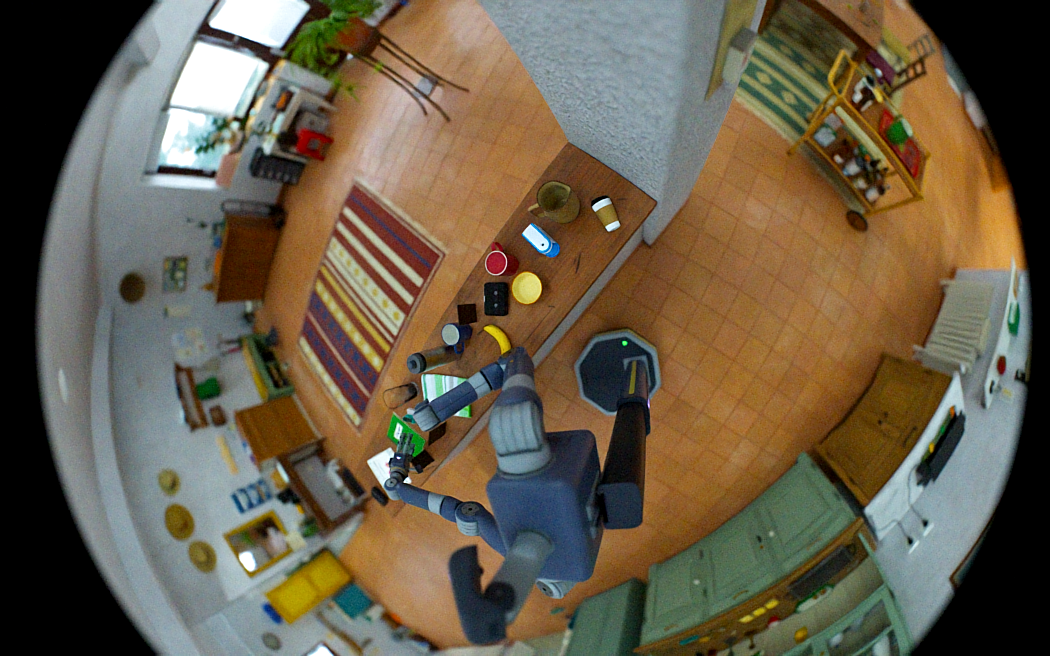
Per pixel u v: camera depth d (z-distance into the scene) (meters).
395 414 1.341
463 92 2.090
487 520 0.769
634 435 0.771
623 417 0.915
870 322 1.240
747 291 1.600
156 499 0.988
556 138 1.894
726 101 0.553
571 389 2.067
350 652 2.657
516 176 2.026
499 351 1.112
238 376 3.067
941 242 0.758
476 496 2.482
